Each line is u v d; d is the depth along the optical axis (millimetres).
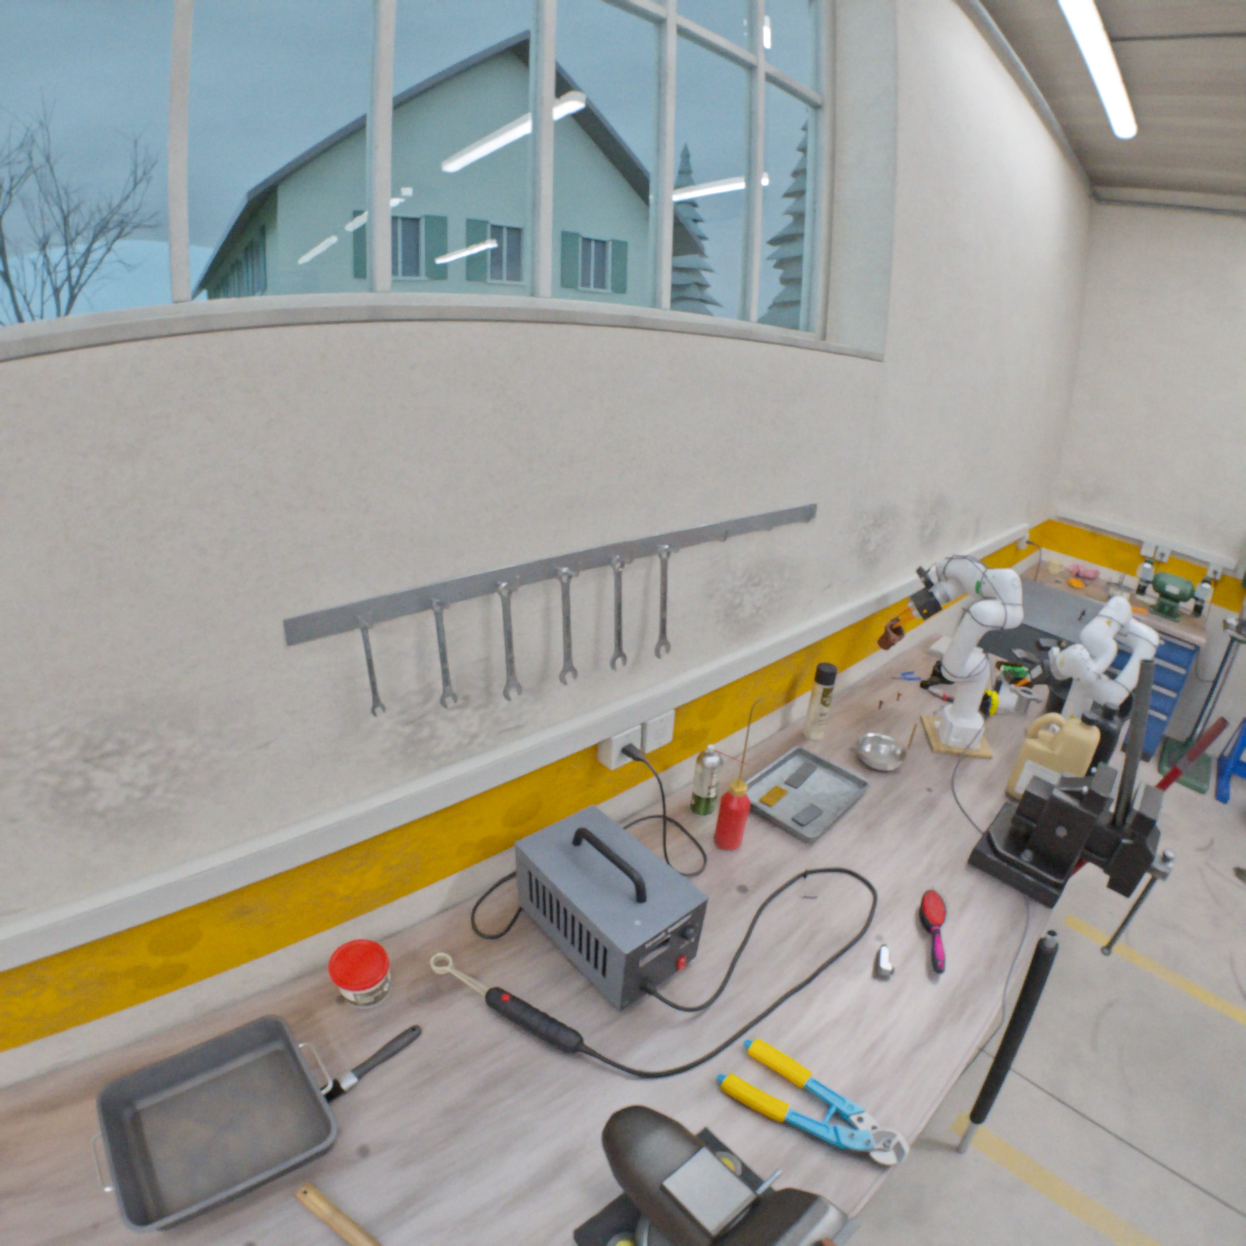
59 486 567
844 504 1648
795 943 1114
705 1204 523
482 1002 994
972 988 968
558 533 1063
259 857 851
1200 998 1525
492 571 999
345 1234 586
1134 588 3214
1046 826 1158
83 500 591
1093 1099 1316
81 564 611
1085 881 2180
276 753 863
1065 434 3347
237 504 717
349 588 858
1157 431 2862
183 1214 536
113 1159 578
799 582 1621
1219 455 2586
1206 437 2624
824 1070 858
